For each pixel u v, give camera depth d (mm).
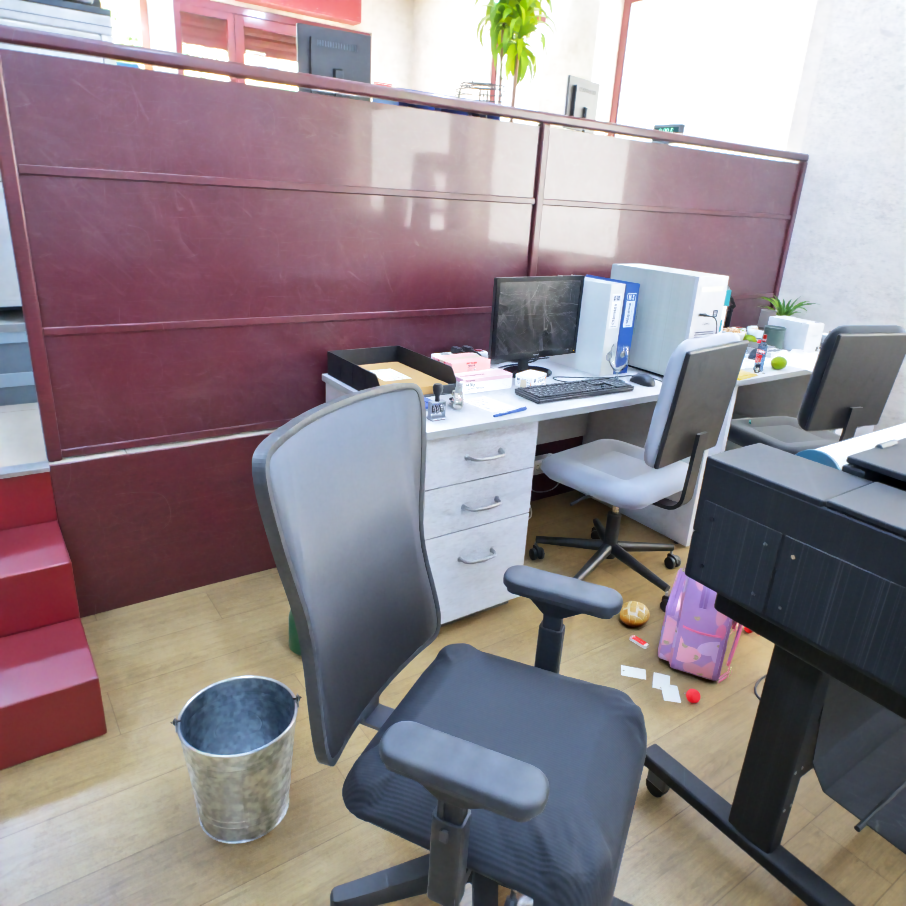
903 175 3400
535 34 5963
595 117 4897
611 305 2574
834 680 1360
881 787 1407
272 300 2303
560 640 1438
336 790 1660
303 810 1601
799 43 4193
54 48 1754
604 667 2163
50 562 1872
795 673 1318
